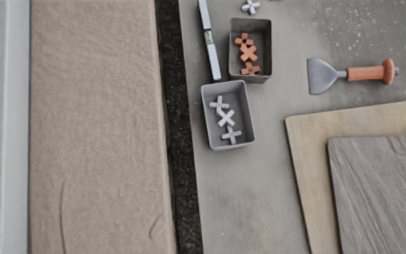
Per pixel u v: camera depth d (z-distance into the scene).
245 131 0.923
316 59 0.973
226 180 0.898
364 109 0.930
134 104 0.465
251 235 0.867
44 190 0.436
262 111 0.943
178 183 1.688
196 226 1.642
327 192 0.877
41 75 0.472
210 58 0.927
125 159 0.447
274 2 1.021
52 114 0.460
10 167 0.401
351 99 0.955
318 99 0.953
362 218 0.843
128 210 0.433
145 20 0.494
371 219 0.843
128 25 0.492
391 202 0.853
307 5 1.021
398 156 0.882
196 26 0.999
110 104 0.464
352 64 0.979
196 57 0.976
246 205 0.884
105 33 0.488
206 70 0.968
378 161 0.877
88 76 0.473
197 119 0.934
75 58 0.479
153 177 0.443
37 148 0.449
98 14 0.495
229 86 0.909
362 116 0.925
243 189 0.893
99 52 0.481
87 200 0.435
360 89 0.962
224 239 0.863
